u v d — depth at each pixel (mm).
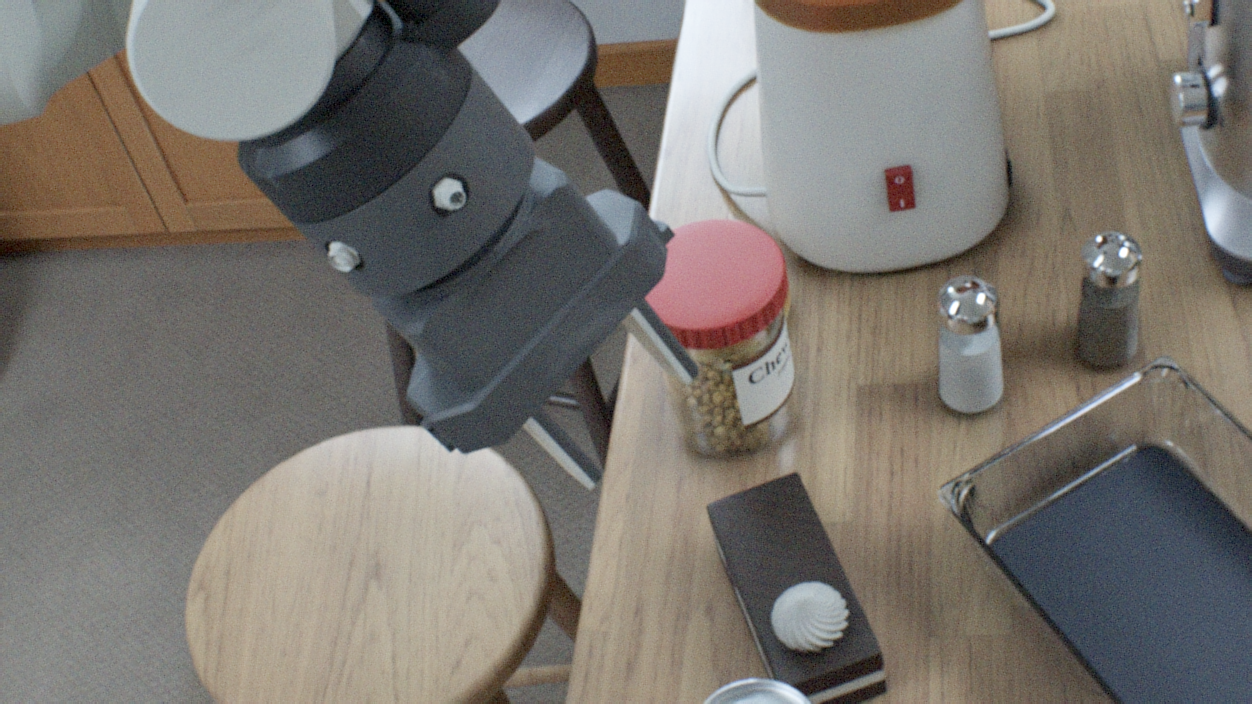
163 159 2361
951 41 838
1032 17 1103
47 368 2400
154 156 2355
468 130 529
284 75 466
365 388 2248
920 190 891
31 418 2320
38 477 2223
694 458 861
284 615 1169
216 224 2447
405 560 1192
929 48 834
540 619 1142
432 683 1100
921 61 838
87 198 2460
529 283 575
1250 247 855
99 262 2577
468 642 1122
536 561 1167
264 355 2337
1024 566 764
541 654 1859
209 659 1145
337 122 504
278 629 1160
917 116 859
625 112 2621
